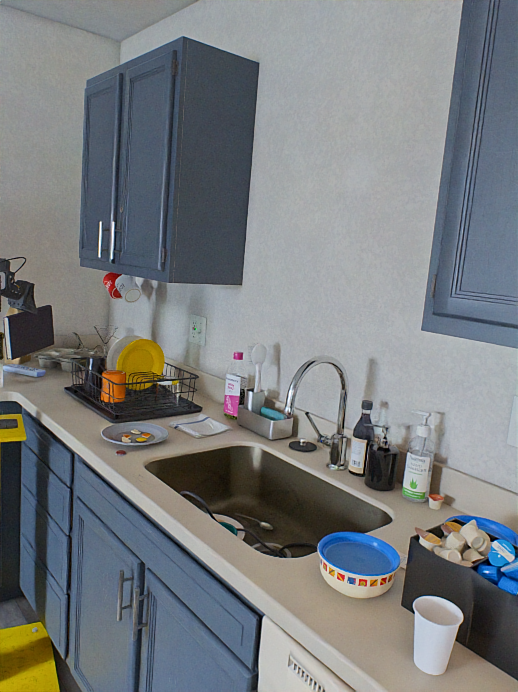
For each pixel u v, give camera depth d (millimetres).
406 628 903
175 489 1608
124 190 2023
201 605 1150
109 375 1915
